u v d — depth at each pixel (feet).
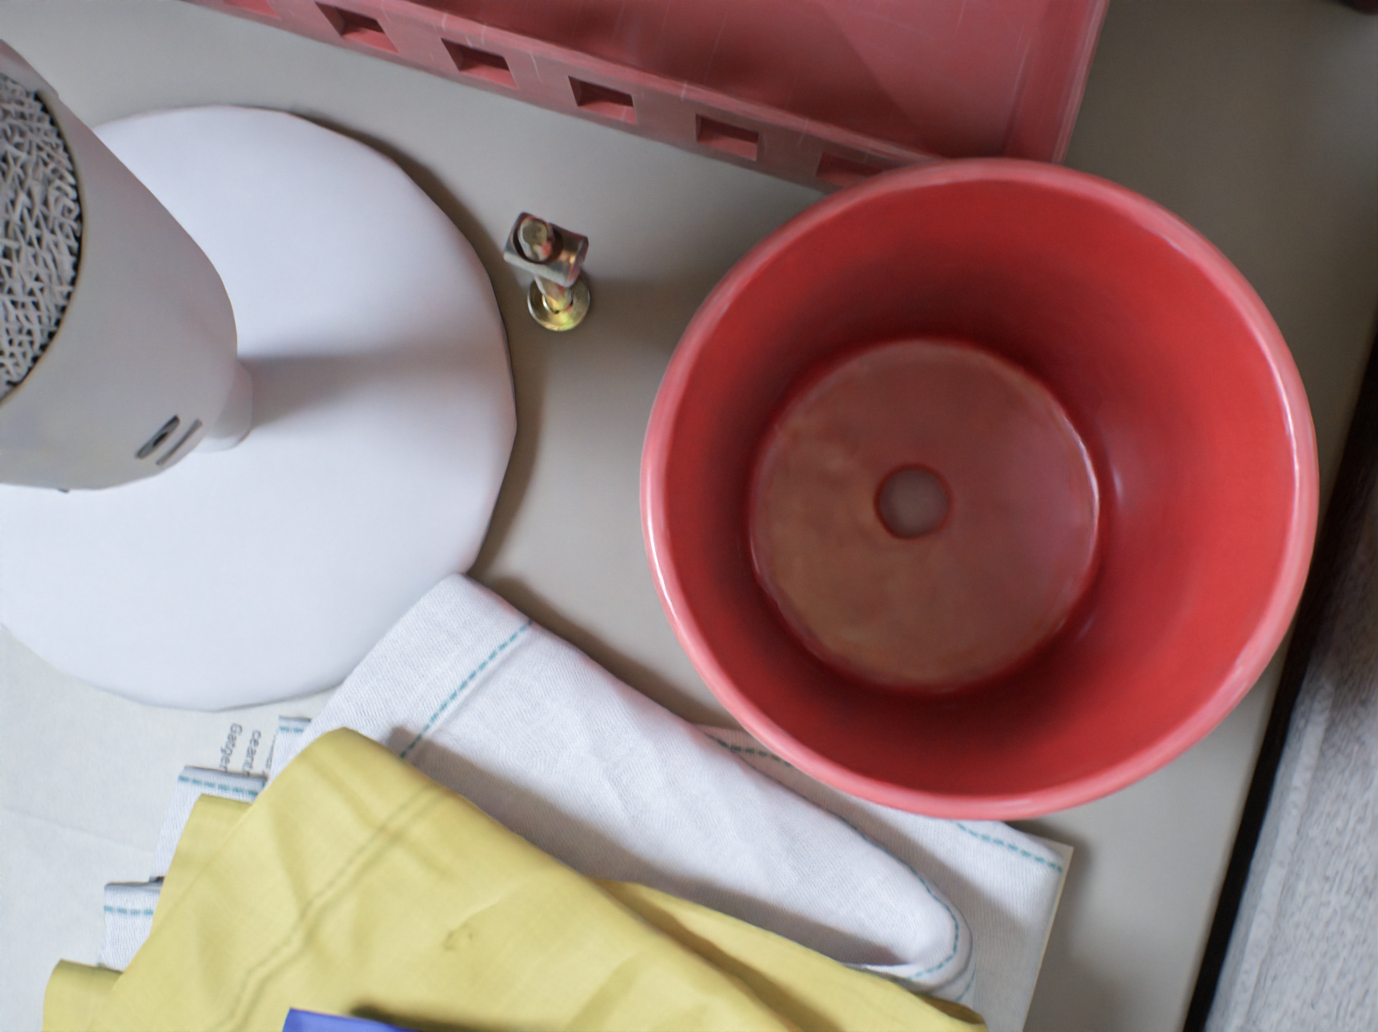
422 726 1.512
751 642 1.363
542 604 1.551
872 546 1.528
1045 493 1.534
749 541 1.526
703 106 1.365
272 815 1.457
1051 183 1.253
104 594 1.510
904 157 1.353
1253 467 1.293
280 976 1.445
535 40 1.353
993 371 1.538
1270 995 1.437
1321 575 1.613
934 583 1.527
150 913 1.485
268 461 1.508
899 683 1.525
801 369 1.513
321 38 1.537
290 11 1.465
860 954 1.487
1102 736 1.292
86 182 0.869
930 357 1.537
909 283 1.427
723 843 1.490
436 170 1.564
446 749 1.512
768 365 1.423
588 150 1.565
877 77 1.557
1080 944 1.545
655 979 1.416
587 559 1.553
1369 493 1.554
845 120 1.555
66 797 1.540
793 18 1.558
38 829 1.539
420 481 1.518
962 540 1.528
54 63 1.564
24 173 0.828
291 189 1.526
